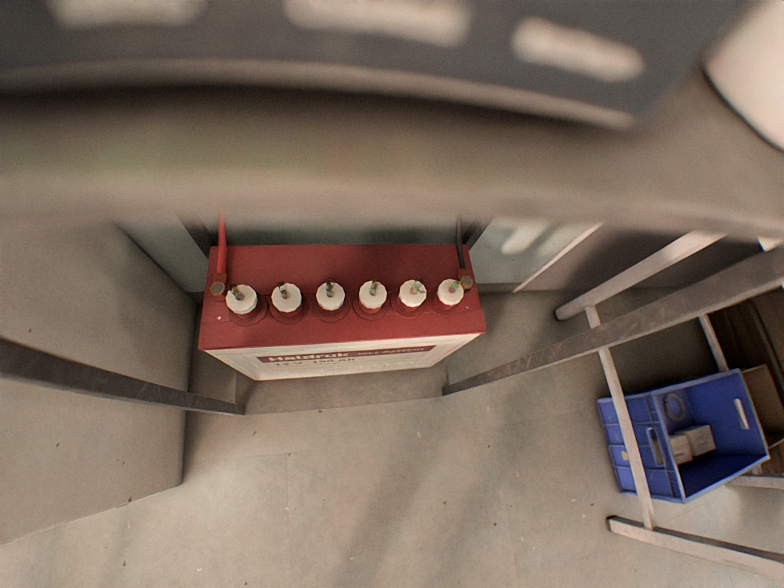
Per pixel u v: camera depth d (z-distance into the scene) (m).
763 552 0.514
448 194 0.071
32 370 0.202
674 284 1.377
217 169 0.059
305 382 0.850
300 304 0.515
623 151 0.091
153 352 0.684
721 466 0.902
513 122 0.084
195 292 0.885
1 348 0.177
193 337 0.912
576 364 1.131
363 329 0.546
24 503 0.316
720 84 0.136
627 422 0.889
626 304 1.294
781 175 0.121
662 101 0.066
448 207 0.075
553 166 0.079
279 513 0.783
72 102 0.059
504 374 0.574
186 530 0.721
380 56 0.054
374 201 0.070
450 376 1.022
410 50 0.053
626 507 0.956
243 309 0.471
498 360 1.077
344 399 0.853
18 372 0.189
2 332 0.315
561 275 1.101
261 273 0.549
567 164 0.081
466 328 0.585
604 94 0.065
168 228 0.602
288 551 0.752
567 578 0.840
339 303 0.505
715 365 1.274
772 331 1.147
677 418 1.094
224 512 0.757
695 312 0.249
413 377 0.914
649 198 0.084
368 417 0.925
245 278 0.540
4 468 0.297
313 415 0.897
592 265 1.047
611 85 0.062
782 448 1.051
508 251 0.882
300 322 0.530
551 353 0.445
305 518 0.791
